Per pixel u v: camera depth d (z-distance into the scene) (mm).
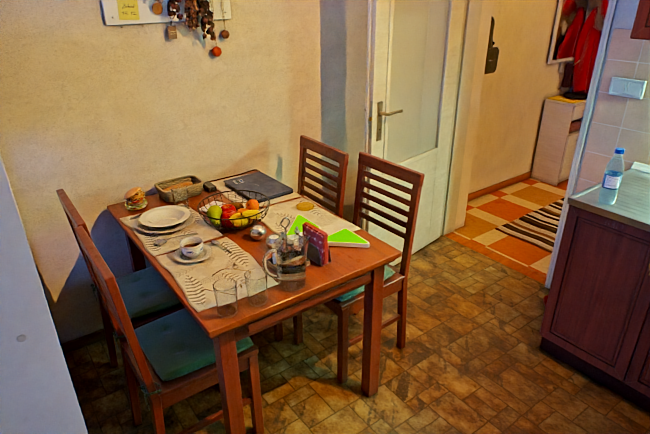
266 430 2022
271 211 2203
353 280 1791
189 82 2356
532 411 2097
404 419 2065
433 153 3098
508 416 2074
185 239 1844
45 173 2121
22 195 2097
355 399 2167
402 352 2438
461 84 3083
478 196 4163
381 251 1871
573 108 4069
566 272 2184
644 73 2221
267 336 2559
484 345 2479
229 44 2408
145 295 2074
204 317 1513
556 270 2217
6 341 795
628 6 2207
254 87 2571
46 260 2251
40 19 1918
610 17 2267
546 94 4264
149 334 1835
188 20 2193
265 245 1923
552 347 2396
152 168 2396
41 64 1972
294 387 2235
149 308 1990
